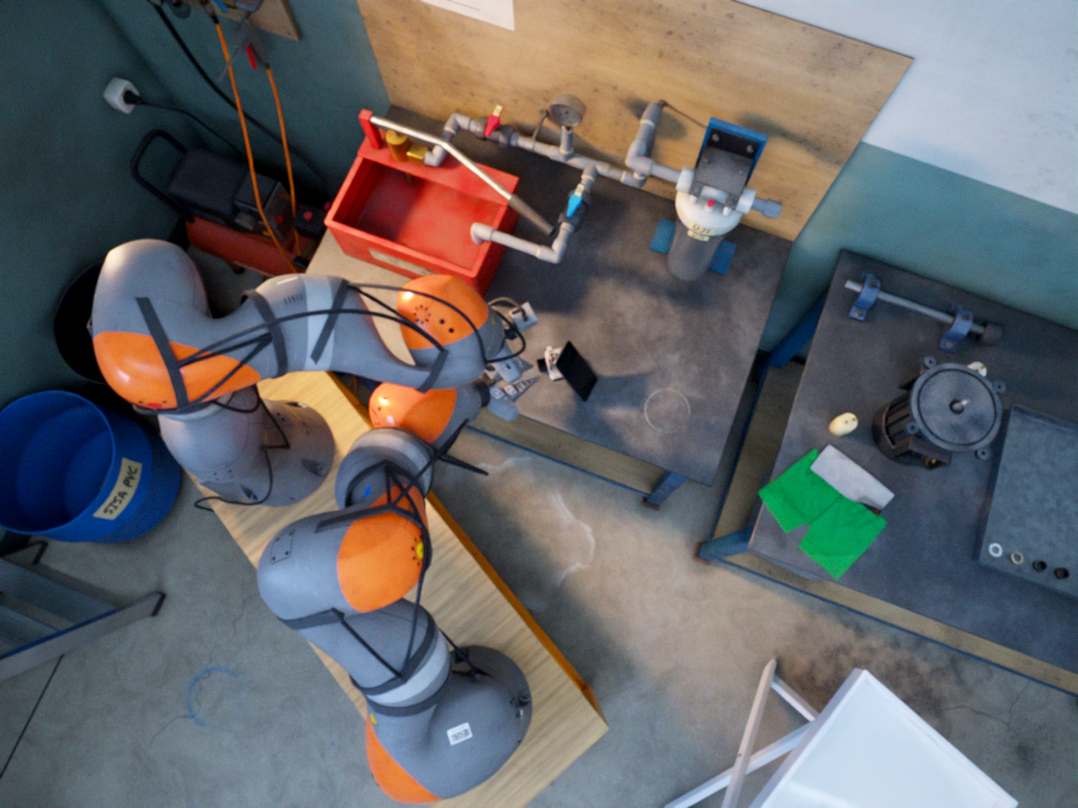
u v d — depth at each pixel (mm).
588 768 2204
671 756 2213
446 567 1667
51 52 1826
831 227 1653
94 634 2048
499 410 1469
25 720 2231
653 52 1352
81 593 2138
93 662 2274
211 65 2001
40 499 2255
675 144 1578
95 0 1893
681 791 2189
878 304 1674
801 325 2027
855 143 1376
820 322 1663
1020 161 1271
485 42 1498
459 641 1627
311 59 1796
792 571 2147
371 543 951
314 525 982
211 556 2355
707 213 1318
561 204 1778
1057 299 1586
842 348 1648
